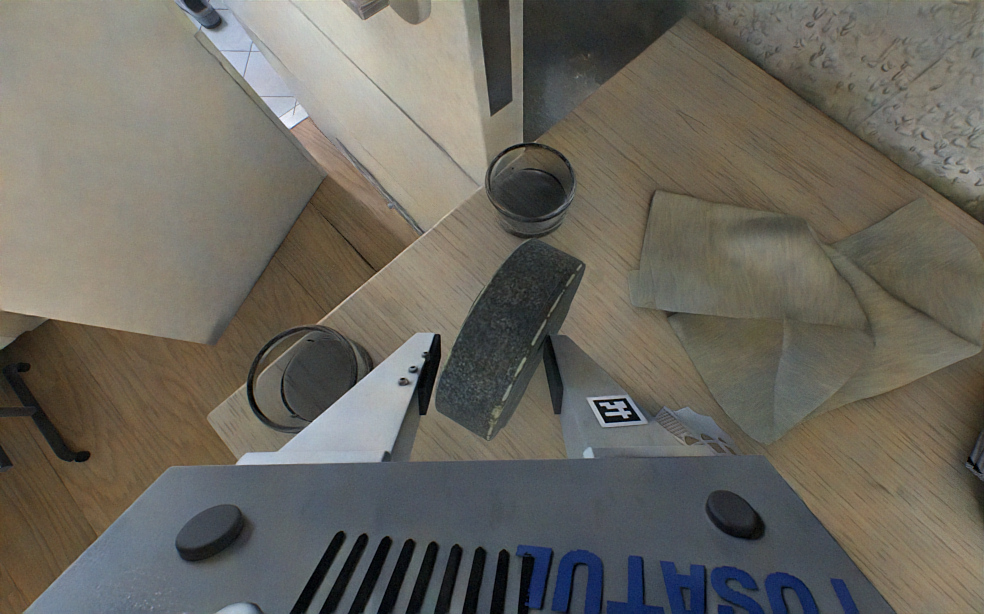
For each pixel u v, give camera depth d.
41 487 0.982
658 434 0.089
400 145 0.490
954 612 0.183
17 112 0.576
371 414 0.090
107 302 0.789
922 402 0.210
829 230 0.237
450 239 0.230
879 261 0.228
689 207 0.237
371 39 0.300
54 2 0.569
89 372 1.064
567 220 0.235
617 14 0.342
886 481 0.198
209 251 0.960
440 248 0.228
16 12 0.540
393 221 1.211
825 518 0.193
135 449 1.012
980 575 0.187
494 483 0.053
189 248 0.909
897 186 0.247
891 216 0.237
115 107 0.681
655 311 0.220
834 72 0.255
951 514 0.195
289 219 1.171
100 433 1.021
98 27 0.623
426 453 0.197
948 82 0.219
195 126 0.818
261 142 0.980
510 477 0.054
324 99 0.720
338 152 1.276
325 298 1.137
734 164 0.249
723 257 0.227
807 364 0.194
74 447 1.010
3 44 0.540
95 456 1.005
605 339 0.215
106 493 0.982
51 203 0.651
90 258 0.732
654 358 0.213
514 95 0.257
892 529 0.192
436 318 0.216
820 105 0.275
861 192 0.246
